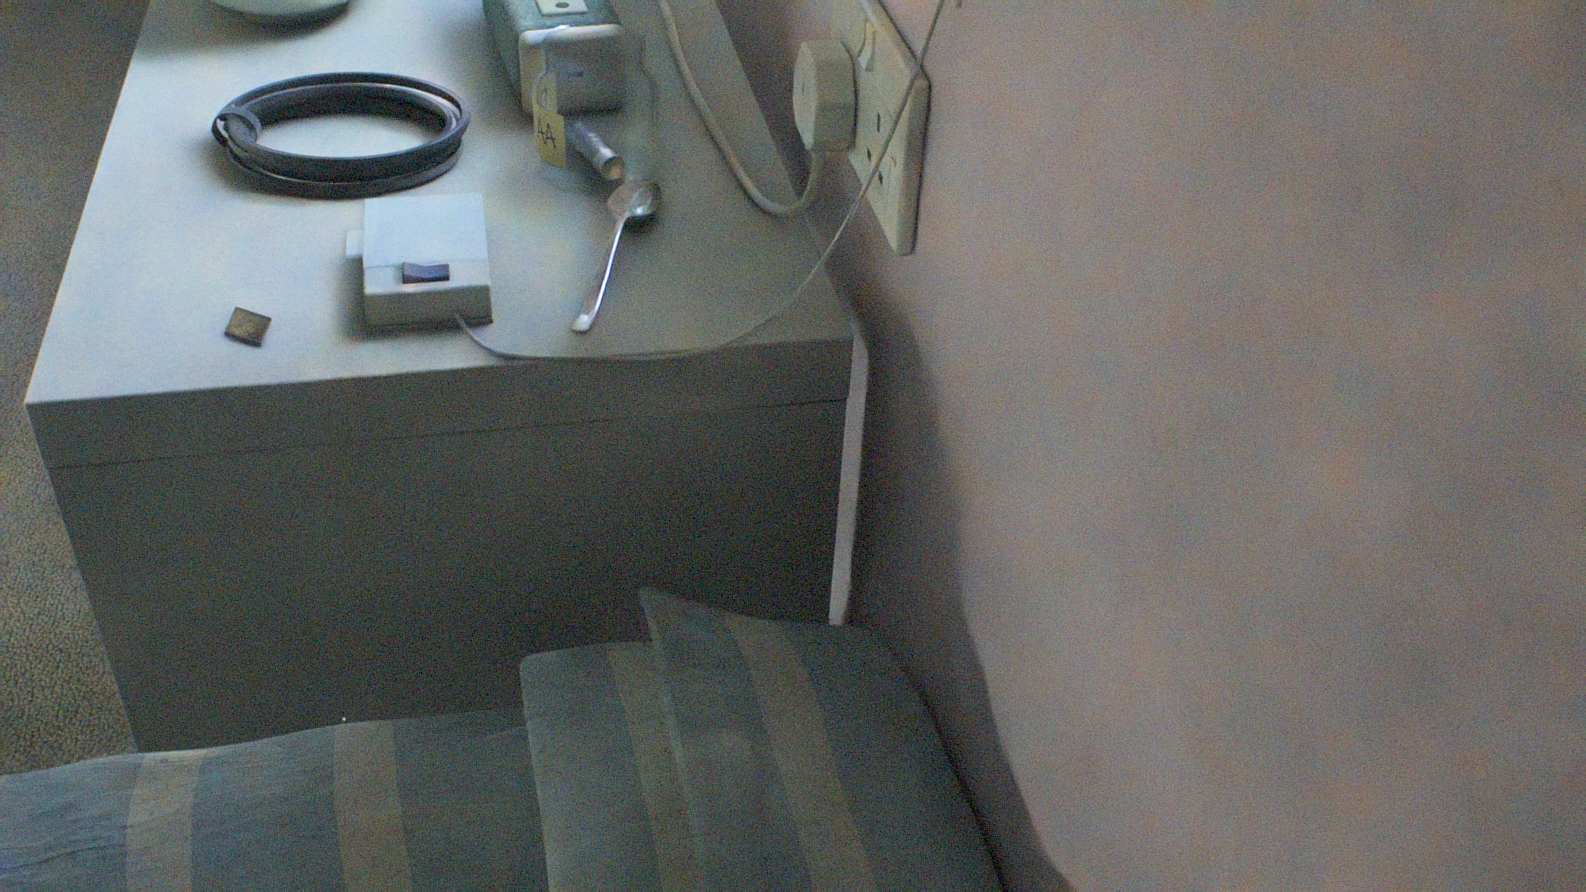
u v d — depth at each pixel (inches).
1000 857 25.68
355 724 28.59
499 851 25.67
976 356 24.60
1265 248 15.16
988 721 25.68
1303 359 14.63
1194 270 16.74
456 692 33.24
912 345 28.28
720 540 32.10
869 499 32.70
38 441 27.36
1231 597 16.56
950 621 27.42
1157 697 18.73
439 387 28.40
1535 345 11.30
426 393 28.42
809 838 23.96
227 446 28.24
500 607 32.00
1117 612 19.75
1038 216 21.30
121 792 26.42
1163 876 19.00
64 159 93.08
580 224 32.45
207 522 29.19
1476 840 12.54
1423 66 12.34
